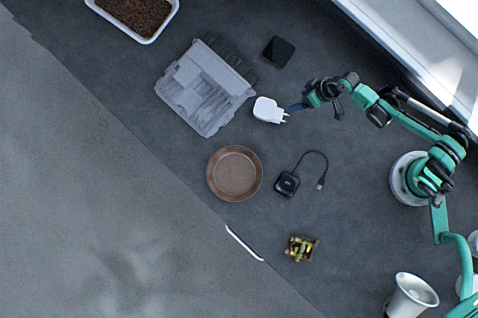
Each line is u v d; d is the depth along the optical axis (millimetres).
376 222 1521
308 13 1568
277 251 1528
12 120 2519
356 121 1542
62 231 2473
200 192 1548
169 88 1537
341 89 1280
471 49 1374
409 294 1407
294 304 2405
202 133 1551
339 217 1526
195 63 1534
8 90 2530
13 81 2532
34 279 2464
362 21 1399
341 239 1522
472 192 1513
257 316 2409
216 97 1536
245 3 1579
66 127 2504
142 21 1574
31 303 2458
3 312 2461
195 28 1580
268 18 1572
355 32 1497
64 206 2480
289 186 1517
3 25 2554
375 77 1547
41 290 2460
